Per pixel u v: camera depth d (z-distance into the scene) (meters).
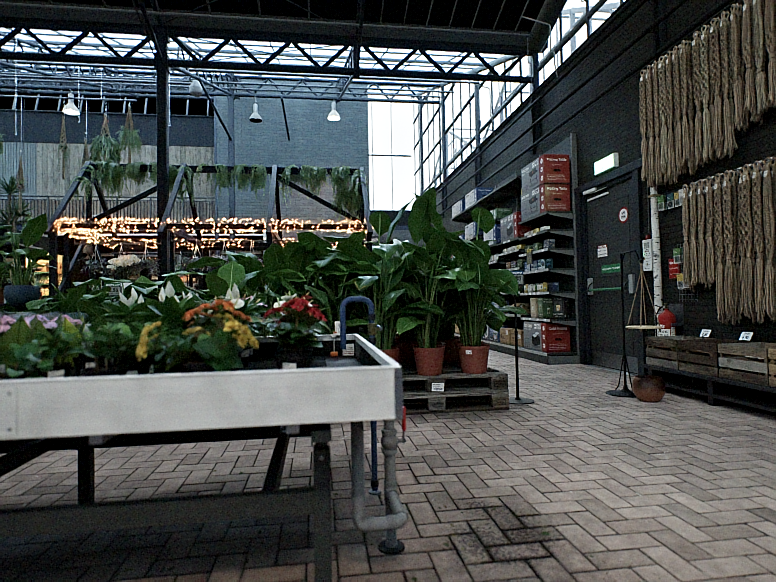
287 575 1.574
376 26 7.139
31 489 2.373
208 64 7.325
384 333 3.965
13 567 1.653
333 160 14.940
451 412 3.851
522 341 7.611
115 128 14.759
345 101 15.043
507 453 2.788
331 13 7.409
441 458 2.722
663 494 2.178
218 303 1.650
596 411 3.797
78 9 6.586
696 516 1.940
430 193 4.638
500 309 4.055
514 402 4.140
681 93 4.598
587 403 4.092
